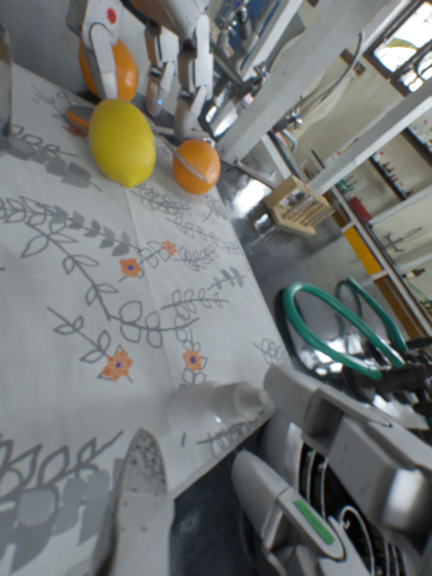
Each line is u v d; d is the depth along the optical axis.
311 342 0.263
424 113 2.192
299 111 2.994
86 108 0.212
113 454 0.110
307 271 0.425
